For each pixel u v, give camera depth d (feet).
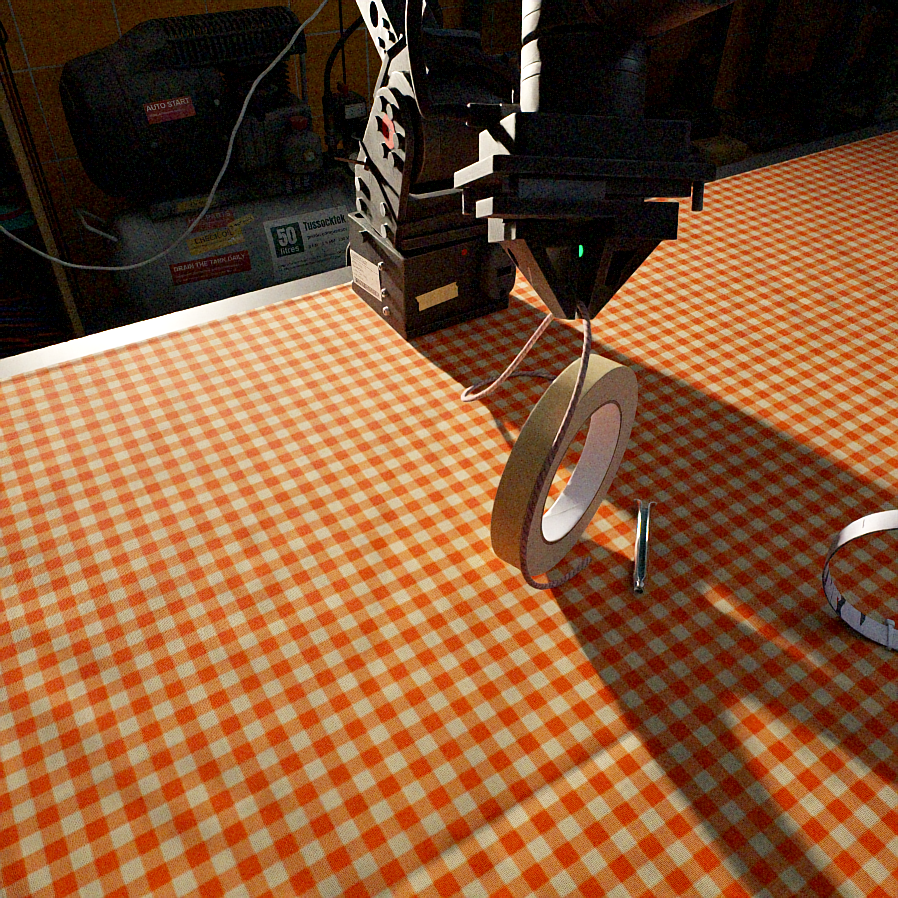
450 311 1.991
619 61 1.121
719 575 1.410
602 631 1.313
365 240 1.935
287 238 5.814
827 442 1.696
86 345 1.933
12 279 6.556
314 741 1.155
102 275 6.877
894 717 1.204
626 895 1.006
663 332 2.014
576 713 1.198
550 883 1.015
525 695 1.220
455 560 1.423
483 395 1.566
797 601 1.369
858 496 1.572
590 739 1.167
